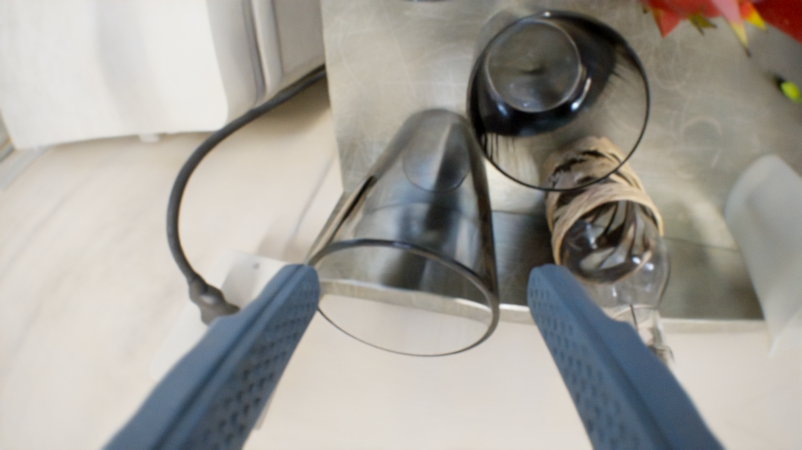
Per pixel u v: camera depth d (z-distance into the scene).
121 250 0.283
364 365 0.204
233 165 0.410
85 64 0.232
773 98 0.112
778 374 0.124
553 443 0.154
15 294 0.207
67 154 0.563
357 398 0.186
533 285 0.092
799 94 0.084
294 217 0.322
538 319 0.086
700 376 0.161
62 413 0.129
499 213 0.271
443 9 0.173
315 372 0.199
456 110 0.220
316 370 0.200
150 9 0.185
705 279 0.198
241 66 0.251
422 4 0.173
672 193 0.209
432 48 0.193
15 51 0.214
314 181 0.370
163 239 0.298
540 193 0.249
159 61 0.223
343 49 0.205
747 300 0.170
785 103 0.106
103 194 0.379
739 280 0.189
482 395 0.185
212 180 0.383
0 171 0.670
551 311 0.076
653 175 0.206
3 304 0.188
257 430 0.161
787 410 0.089
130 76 0.239
